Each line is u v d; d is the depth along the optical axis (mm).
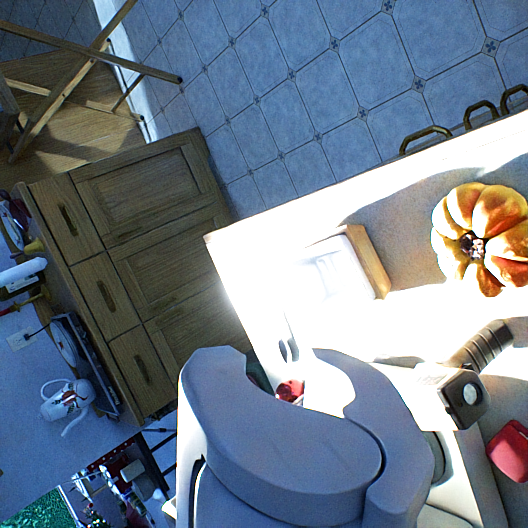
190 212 2357
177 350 2254
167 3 2249
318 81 1814
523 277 478
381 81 1630
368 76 1657
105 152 2760
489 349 529
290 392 856
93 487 8116
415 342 657
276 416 174
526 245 458
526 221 468
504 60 1338
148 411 2157
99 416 2454
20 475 2277
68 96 2595
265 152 2178
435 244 527
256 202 2367
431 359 648
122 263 2170
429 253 583
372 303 629
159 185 2295
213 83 2243
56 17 3059
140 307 2189
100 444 2464
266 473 146
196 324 2312
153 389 2178
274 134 2092
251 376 2441
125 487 3036
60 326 2139
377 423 174
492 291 514
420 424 481
